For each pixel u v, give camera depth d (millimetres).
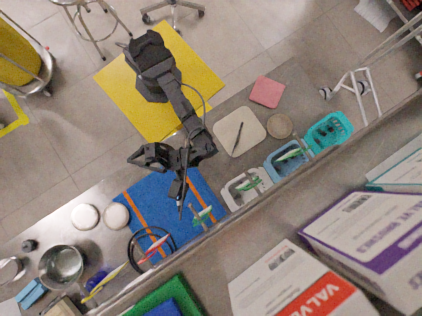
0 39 1270
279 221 388
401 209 263
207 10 1851
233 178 864
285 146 833
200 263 380
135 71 1026
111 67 1037
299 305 228
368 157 401
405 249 208
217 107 892
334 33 1840
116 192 855
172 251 827
